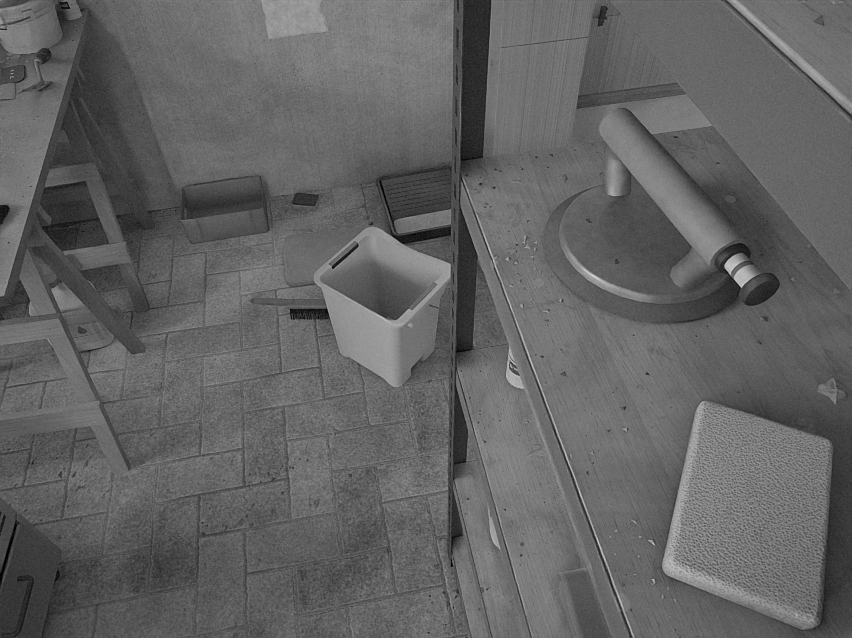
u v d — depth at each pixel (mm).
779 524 475
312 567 1708
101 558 1739
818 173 208
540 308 640
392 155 2636
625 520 501
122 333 2041
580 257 653
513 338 641
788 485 494
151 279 2395
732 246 546
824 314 625
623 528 497
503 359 1066
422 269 1970
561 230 683
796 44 217
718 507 484
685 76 273
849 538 488
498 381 1039
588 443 544
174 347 2189
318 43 2245
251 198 2639
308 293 2328
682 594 466
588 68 2479
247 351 2169
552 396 575
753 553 462
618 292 630
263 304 2219
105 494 1856
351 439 1946
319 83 2353
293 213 2606
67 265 1684
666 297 620
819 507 482
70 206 2558
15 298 2354
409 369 2046
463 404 1037
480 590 1200
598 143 808
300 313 2239
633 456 536
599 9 2314
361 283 2103
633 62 2495
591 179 764
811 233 215
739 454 511
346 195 2668
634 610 460
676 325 622
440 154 2675
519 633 1149
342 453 1918
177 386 2087
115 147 2409
